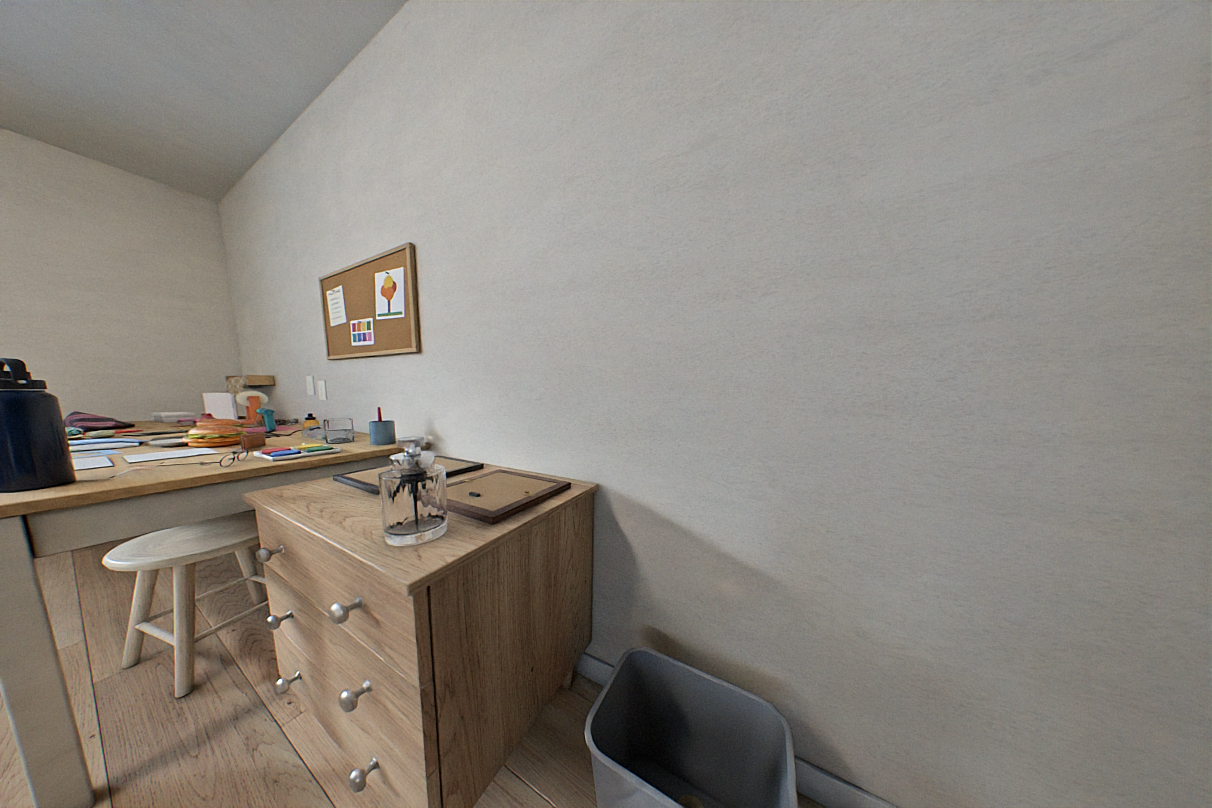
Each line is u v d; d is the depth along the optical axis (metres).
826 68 0.442
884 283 0.438
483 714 0.465
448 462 0.840
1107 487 0.364
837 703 0.526
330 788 0.563
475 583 0.430
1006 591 0.414
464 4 0.745
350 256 1.128
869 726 0.507
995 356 0.395
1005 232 0.380
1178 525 0.343
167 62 1.000
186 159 1.427
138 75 1.043
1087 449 0.368
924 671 0.465
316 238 1.239
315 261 1.265
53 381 1.398
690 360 0.581
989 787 0.444
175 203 1.637
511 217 0.748
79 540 0.511
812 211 0.468
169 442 0.872
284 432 1.196
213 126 1.244
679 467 0.614
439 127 0.833
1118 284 0.345
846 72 0.432
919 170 0.409
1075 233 0.355
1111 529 0.366
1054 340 0.371
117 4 0.849
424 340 0.970
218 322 1.797
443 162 0.840
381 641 0.406
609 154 0.612
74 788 0.519
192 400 1.740
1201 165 0.313
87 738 0.638
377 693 0.431
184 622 0.736
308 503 0.563
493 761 0.493
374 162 0.993
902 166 0.416
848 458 0.481
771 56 0.471
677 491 0.622
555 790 0.563
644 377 0.629
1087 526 0.374
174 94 1.110
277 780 0.573
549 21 0.642
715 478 0.583
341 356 1.207
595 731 0.487
